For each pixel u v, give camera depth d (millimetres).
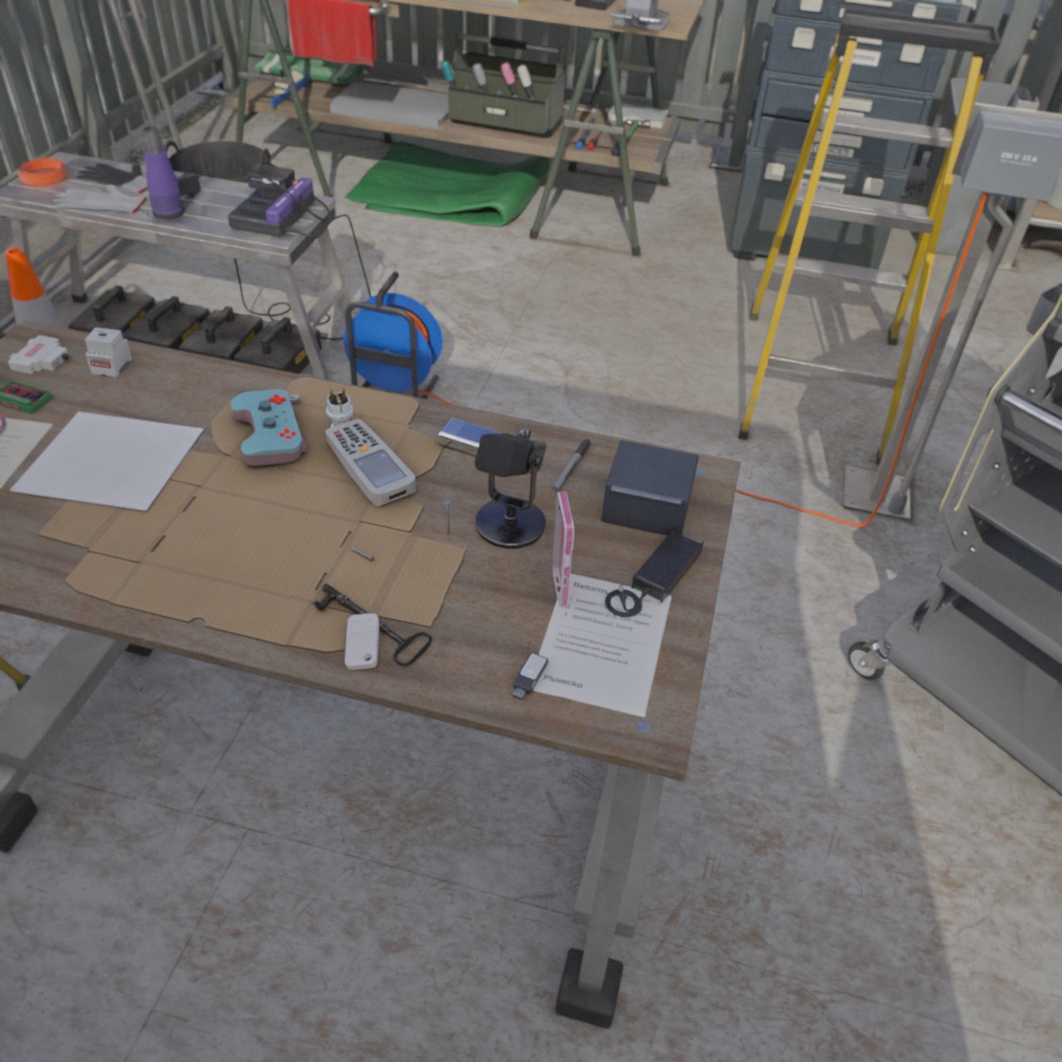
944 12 3034
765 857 1950
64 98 3671
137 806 1968
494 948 1794
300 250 2700
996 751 2159
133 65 3594
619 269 3642
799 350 3298
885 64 3166
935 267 3766
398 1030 1685
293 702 2168
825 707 2225
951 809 2048
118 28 3512
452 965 1769
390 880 1880
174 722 2116
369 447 1513
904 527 2678
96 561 1347
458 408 1643
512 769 2070
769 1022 1722
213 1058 1640
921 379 2370
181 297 3362
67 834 1918
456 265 3608
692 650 1285
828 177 3448
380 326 2810
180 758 2052
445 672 1240
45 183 2822
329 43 3384
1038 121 1991
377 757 2076
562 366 3165
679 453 1462
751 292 3564
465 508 1464
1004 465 1915
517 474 1315
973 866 1956
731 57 4112
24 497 1438
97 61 3802
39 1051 1635
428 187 4039
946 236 3793
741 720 2188
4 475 1470
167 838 1921
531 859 1924
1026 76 3882
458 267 3598
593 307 3438
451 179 4104
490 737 2125
